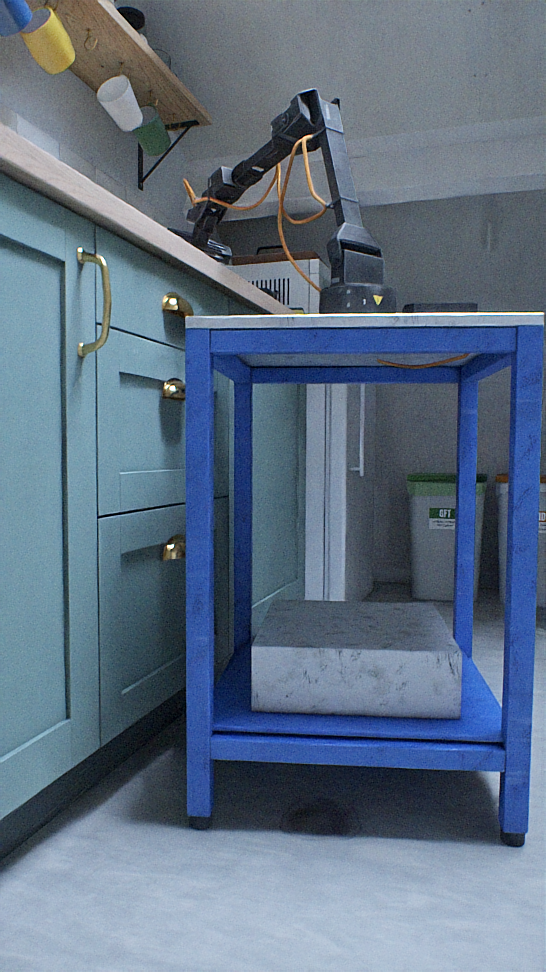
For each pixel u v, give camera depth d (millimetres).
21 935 774
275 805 1069
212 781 1010
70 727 955
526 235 2317
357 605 1321
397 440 2858
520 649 937
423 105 1977
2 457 825
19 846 951
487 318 915
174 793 1105
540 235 2307
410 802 1080
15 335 841
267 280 2092
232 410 1491
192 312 1229
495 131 2017
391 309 1123
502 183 1978
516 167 1961
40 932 779
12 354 837
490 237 2350
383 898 845
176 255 1175
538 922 800
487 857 931
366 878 885
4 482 830
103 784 1132
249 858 929
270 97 2034
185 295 1262
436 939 773
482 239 2364
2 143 766
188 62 1979
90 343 949
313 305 2050
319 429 2050
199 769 989
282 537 1873
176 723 1389
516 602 934
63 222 912
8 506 838
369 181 2094
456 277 2537
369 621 1198
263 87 2010
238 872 897
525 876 889
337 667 1034
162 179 2129
